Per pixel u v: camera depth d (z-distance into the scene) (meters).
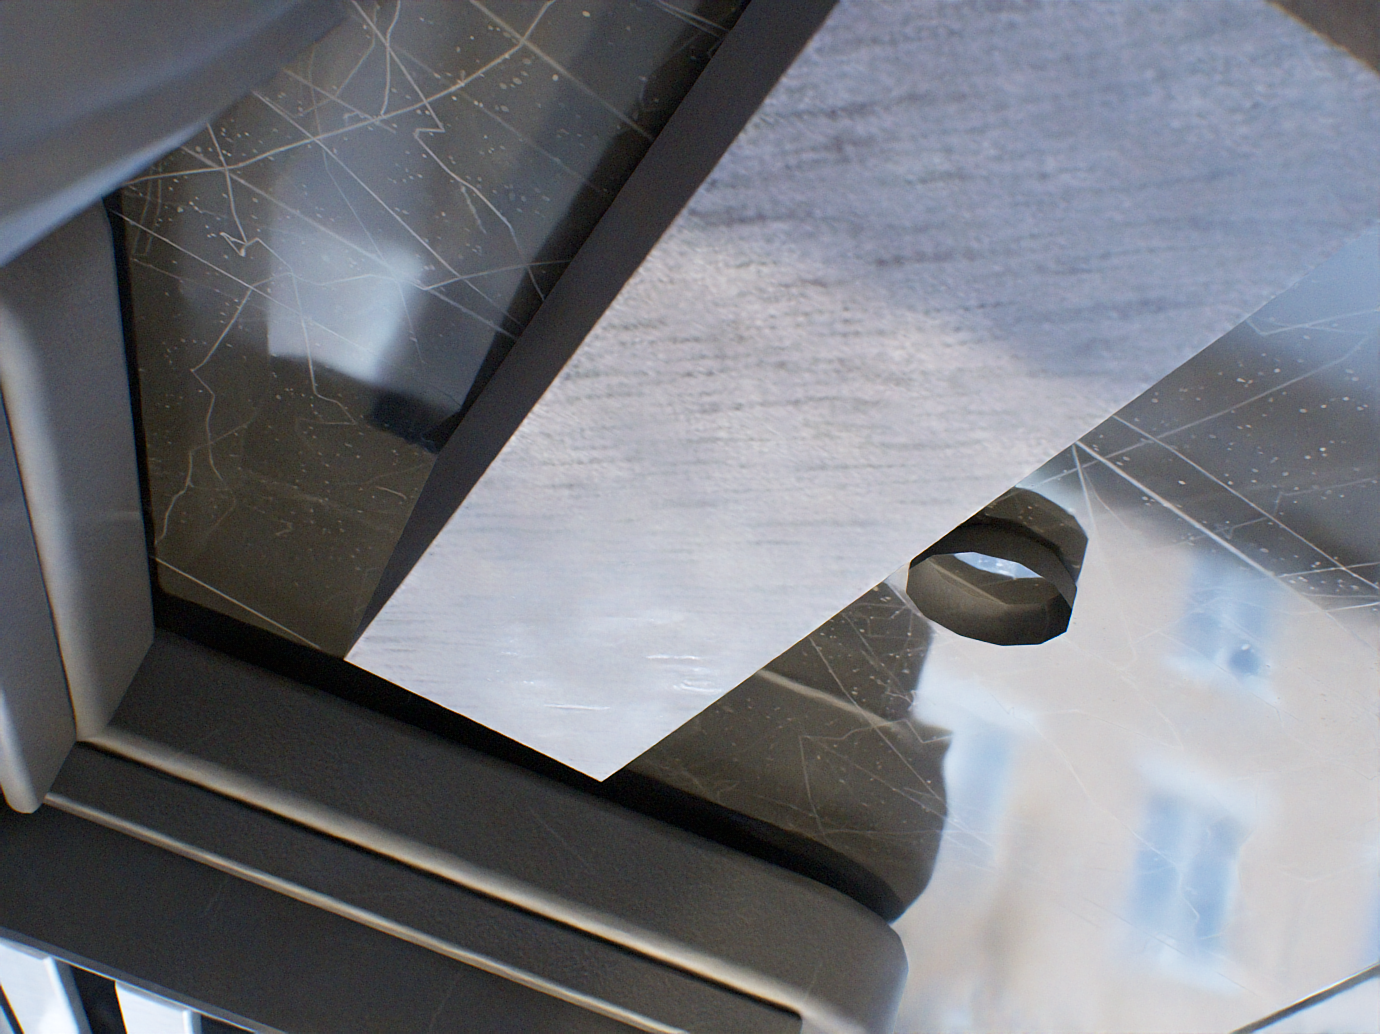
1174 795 0.199
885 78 0.091
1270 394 0.140
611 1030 0.229
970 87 0.090
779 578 0.135
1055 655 0.182
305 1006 0.222
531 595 0.149
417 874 0.228
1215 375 0.140
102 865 0.225
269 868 0.224
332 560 0.214
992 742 0.202
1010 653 0.185
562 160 0.143
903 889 0.245
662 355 0.116
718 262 0.107
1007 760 0.204
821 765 0.220
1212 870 0.212
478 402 0.171
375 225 0.157
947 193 0.097
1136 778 0.199
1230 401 0.142
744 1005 0.229
